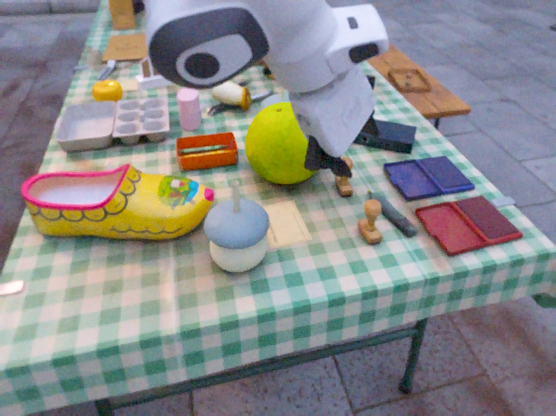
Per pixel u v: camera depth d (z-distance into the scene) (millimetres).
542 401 1231
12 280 626
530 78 3132
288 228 732
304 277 648
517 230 728
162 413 1171
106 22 1589
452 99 1777
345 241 712
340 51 466
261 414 1177
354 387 1246
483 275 687
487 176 2121
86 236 702
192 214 686
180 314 589
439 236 727
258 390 1230
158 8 417
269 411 1184
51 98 2635
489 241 709
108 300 603
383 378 1271
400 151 934
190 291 620
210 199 704
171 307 597
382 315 664
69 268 647
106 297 607
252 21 409
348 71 519
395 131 957
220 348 598
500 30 4032
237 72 432
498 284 708
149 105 1030
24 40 3420
